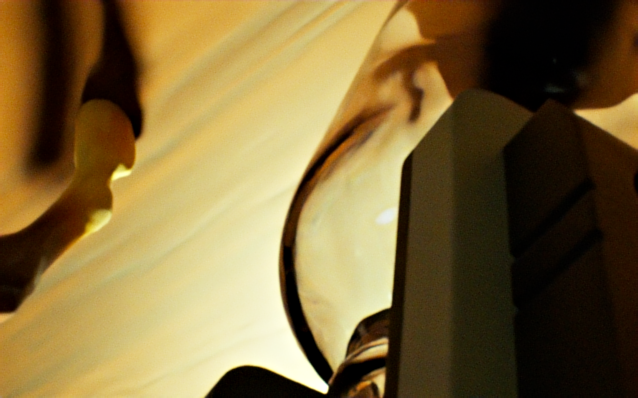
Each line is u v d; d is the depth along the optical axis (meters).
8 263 0.134
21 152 0.183
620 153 0.054
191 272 0.189
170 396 0.215
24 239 0.140
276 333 0.192
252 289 0.187
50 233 0.146
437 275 0.051
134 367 0.212
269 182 0.170
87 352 0.214
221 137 0.167
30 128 0.178
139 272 0.193
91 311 0.205
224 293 0.190
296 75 0.155
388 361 0.052
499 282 0.051
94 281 0.199
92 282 0.199
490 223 0.055
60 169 0.182
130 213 0.184
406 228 0.059
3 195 0.192
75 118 0.174
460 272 0.050
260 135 0.164
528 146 0.058
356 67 0.151
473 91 0.065
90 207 0.156
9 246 0.137
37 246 0.142
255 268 0.183
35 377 0.227
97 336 0.210
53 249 0.147
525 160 0.057
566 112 0.055
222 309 0.193
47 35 0.164
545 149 0.056
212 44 0.156
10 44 0.168
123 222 0.186
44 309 0.210
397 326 0.053
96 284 0.199
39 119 0.176
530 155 0.057
